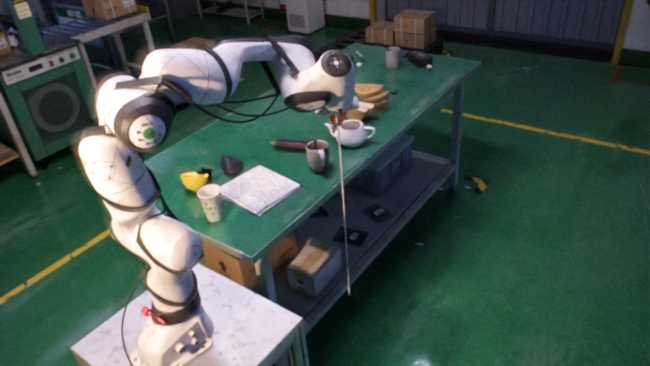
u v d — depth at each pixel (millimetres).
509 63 4733
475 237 2771
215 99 1085
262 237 1669
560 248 2644
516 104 4034
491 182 3184
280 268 2405
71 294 2668
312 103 1215
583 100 3995
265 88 4730
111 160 1023
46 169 3803
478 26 5374
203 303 1499
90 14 4134
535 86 4278
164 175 2047
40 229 3174
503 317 2306
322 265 2221
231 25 6532
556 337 2193
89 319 2510
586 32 4801
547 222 2823
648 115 3713
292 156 2086
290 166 2023
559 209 2908
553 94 4125
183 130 4150
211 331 1396
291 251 2430
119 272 2779
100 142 1015
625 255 2563
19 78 3424
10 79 3381
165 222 1182
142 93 985
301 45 1225
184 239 1148
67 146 3835
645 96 3962
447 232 2825
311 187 1887
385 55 2954
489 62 4794
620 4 4525
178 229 1162
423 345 2217
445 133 3746
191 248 1155
